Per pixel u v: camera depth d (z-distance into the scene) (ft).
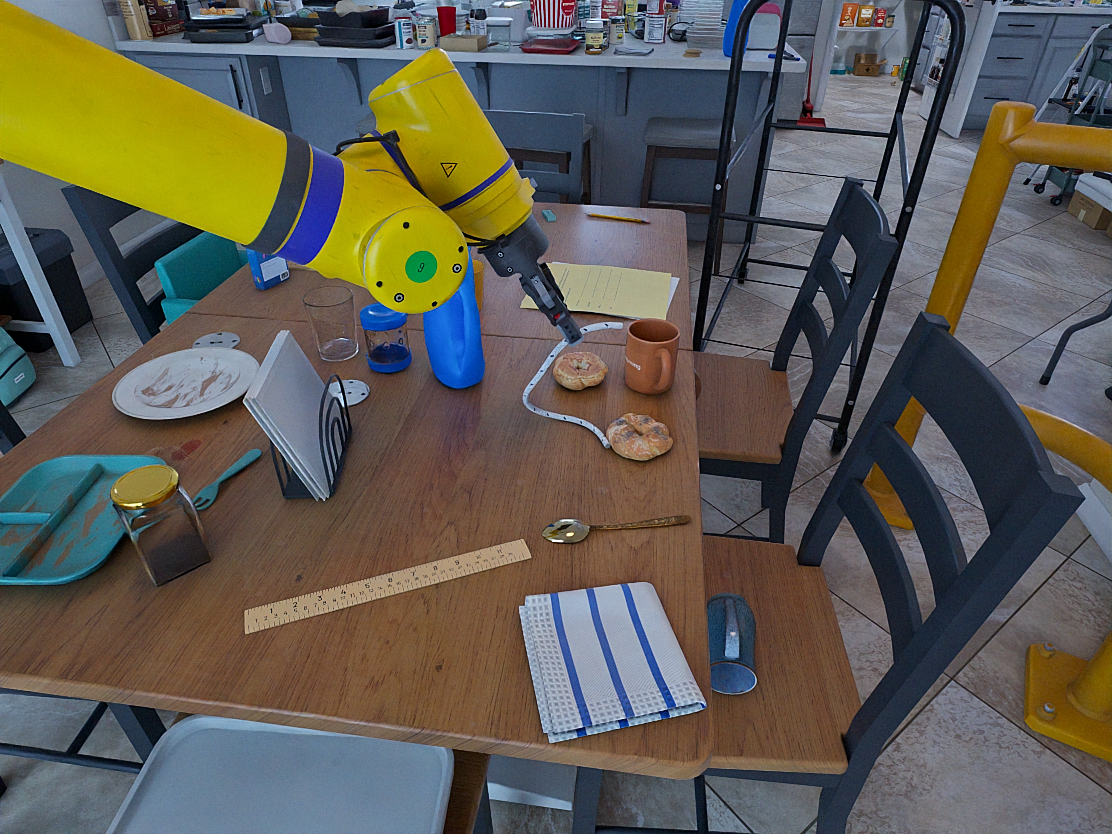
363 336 4.105
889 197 14.403
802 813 4.327
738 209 11.902
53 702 4.890
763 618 3.680
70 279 9.144
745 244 10.236
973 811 4.348
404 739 2.135
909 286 10.790
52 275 8.854
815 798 4.403
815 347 4.976
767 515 6.530
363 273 2.009
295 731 3.003
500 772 4.295
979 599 2.458
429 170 2.425
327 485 2.947
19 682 2.250
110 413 3.434
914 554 6.140
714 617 3.394
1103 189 6.902
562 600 2.417
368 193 1.951
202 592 2.521
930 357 3.121
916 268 11.371
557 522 2.795
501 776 4.277
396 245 1.980
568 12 10.082
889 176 15.642
